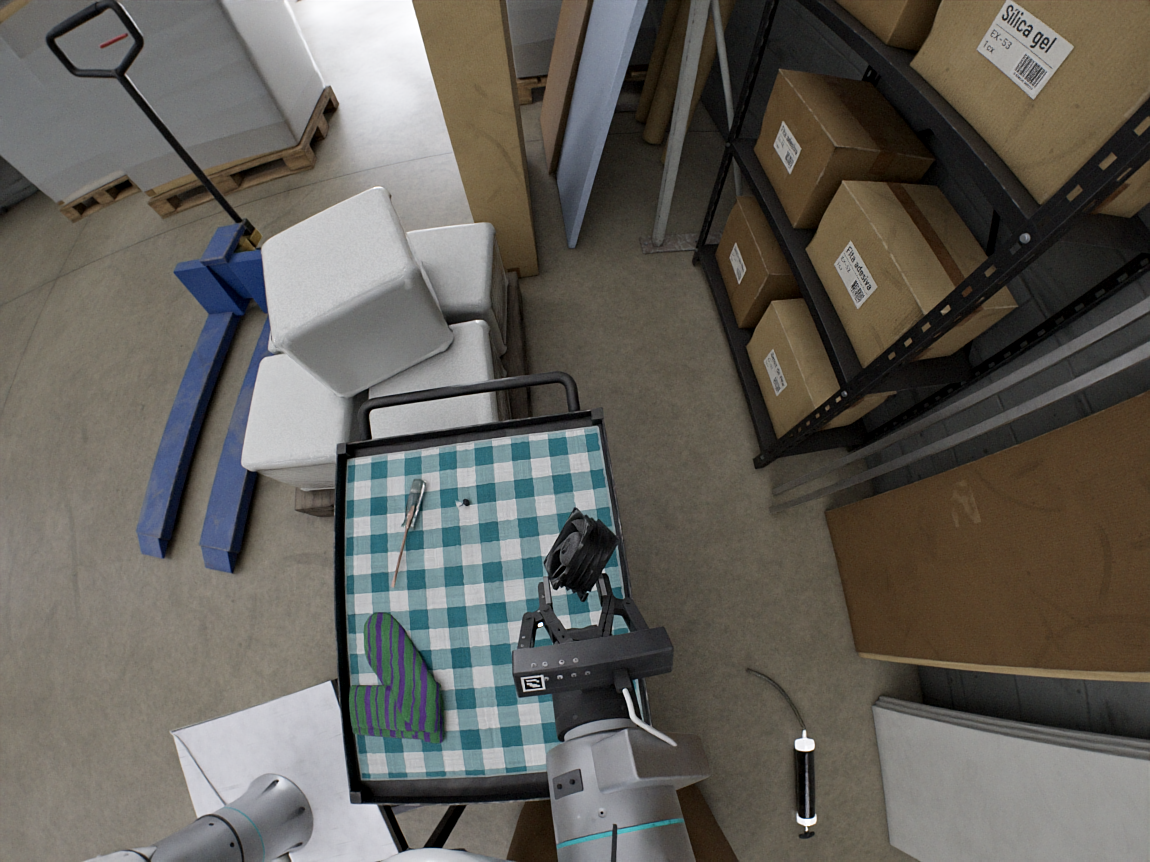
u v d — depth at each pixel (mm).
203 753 582
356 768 544
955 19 392
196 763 571
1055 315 612
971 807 696
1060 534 579
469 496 704
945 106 460
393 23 2765
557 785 258
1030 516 642
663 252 1699
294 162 1922
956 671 954
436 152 1981
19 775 865
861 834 940
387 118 2140
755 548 1279
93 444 1412
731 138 1114
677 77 1622
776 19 1273
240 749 592
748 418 1434
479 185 1205
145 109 862
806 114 815
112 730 1000
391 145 2027
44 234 2056
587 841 218
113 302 1716
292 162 1918
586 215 1778
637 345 1537
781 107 906
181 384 1415
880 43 532
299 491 1202
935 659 857
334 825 555
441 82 876
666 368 1503
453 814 768
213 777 567
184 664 1116
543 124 1973
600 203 1807
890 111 821
